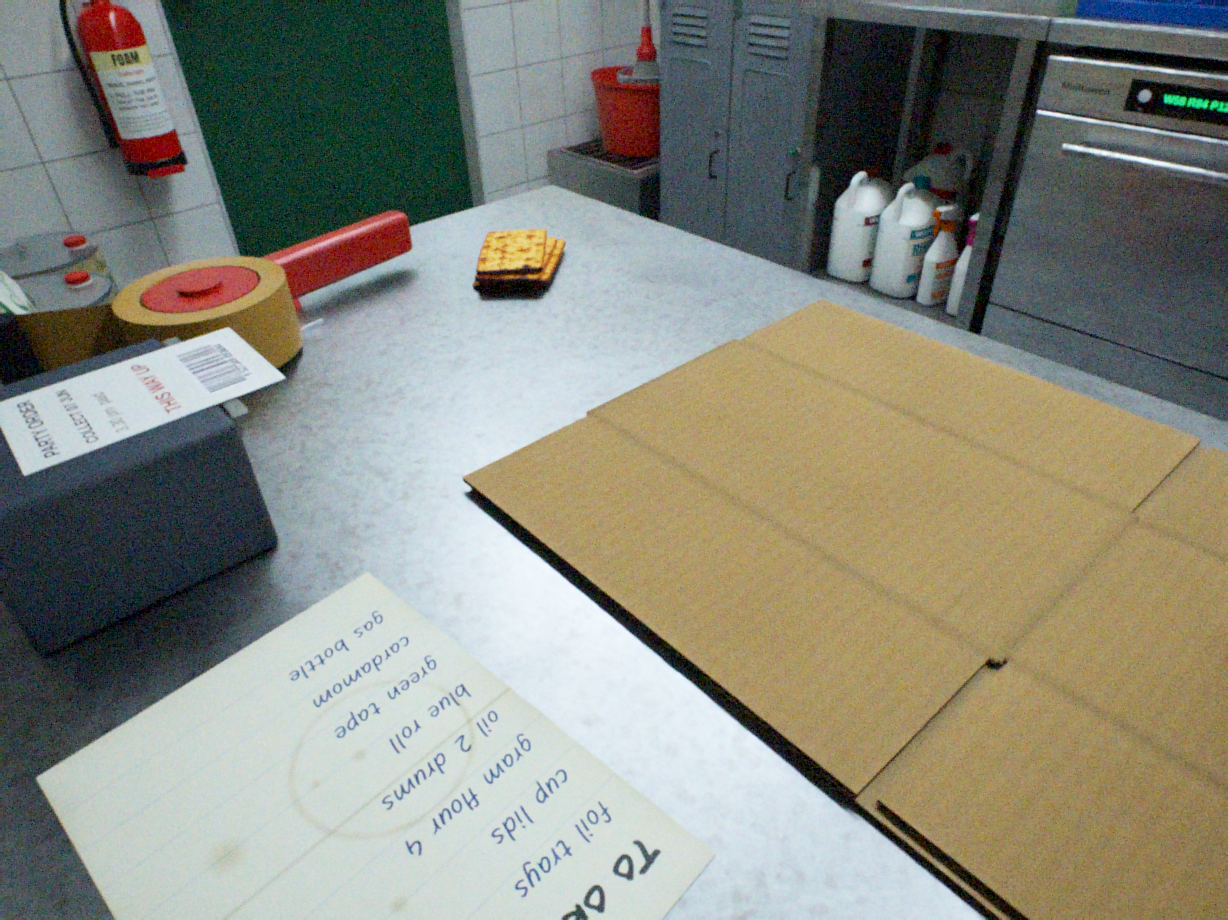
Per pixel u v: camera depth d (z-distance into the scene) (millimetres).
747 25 2274
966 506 411
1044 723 308
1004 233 2099
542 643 359
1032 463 438
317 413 519
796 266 2331
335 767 312
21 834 296
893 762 302
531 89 2974
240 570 404
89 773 314
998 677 326
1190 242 1532
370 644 361
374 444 488
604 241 736
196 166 2363
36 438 367
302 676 348
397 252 685
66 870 284
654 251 712
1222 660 329
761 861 278
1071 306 1744
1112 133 1555
